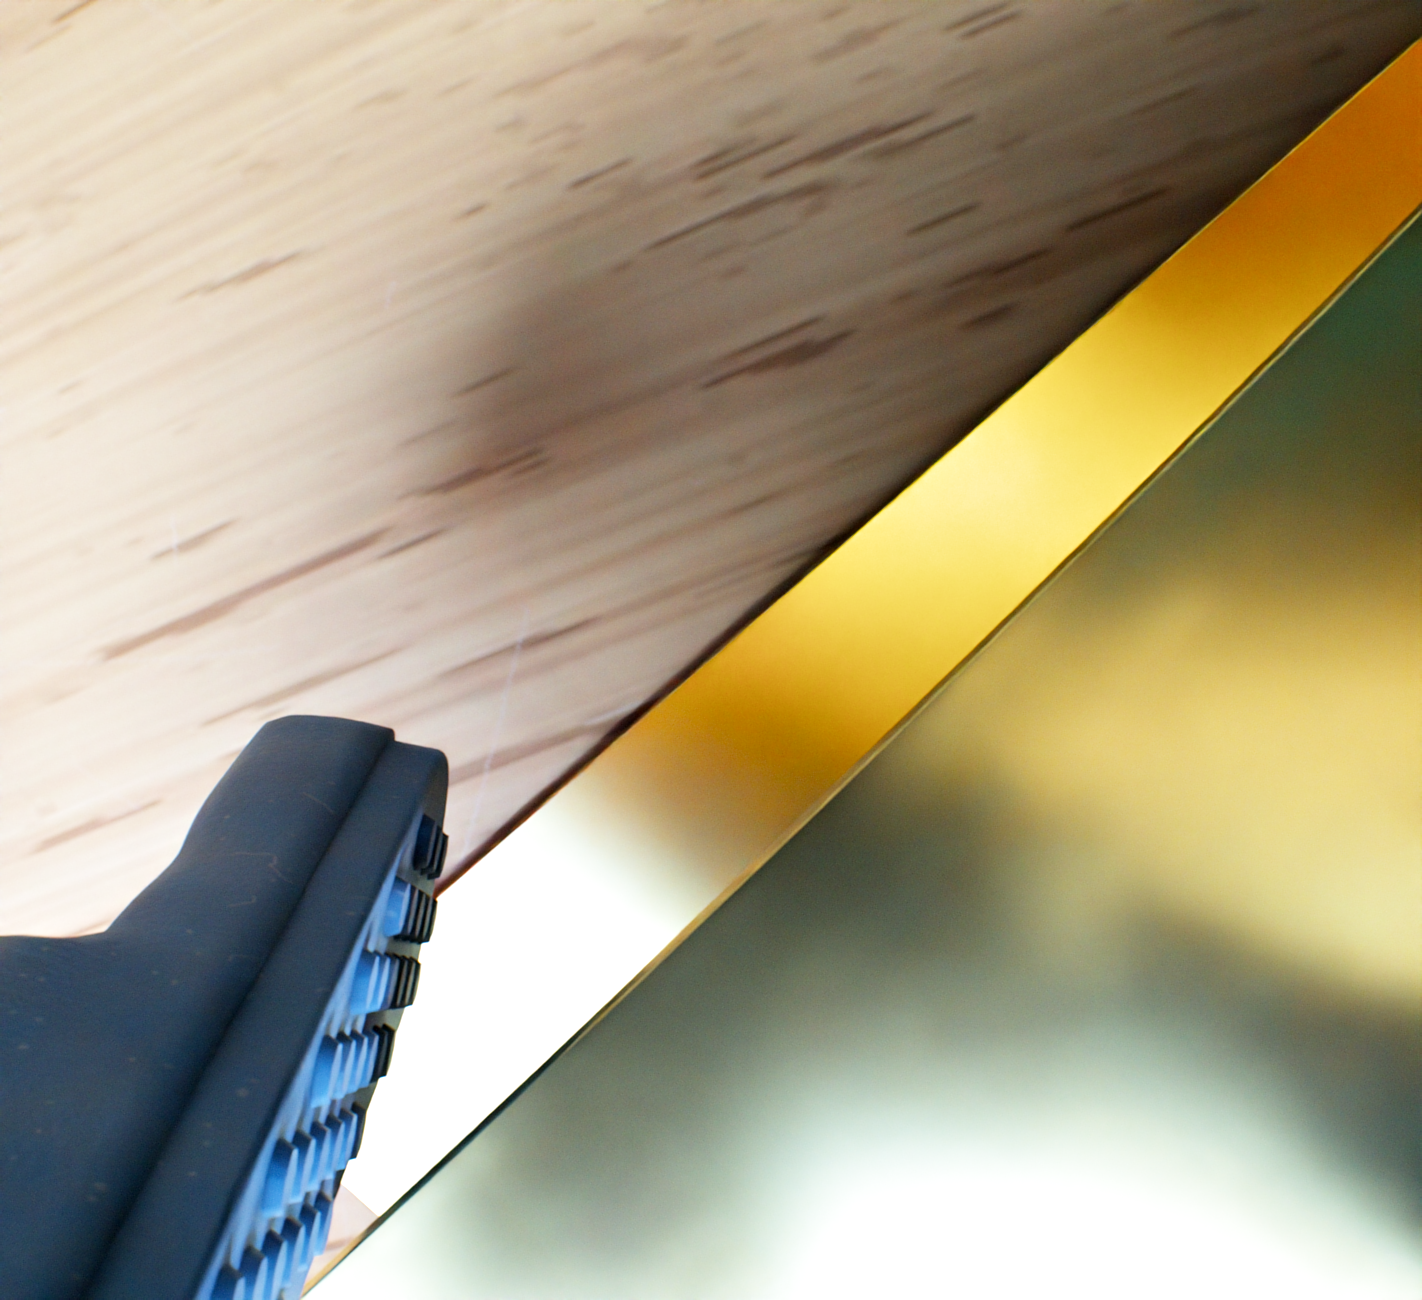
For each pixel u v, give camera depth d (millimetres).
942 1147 89
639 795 132
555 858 135
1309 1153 91
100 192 123
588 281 122
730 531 127
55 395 128
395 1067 142
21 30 120
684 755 131
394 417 126
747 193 119
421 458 127
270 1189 67
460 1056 141
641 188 120
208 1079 69
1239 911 88
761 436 124
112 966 73
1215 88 114
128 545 131
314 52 119
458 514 128
